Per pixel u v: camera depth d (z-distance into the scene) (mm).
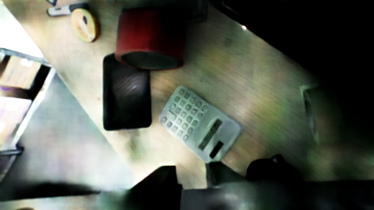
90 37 370
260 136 239
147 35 224
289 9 149
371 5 123
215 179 78
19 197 2070
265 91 241
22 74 1838
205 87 278
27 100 1875
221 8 252
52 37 470
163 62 305
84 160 1686
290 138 224
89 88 390
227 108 261
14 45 1466
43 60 1705
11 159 2114
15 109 1844
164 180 82
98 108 373
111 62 352
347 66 208
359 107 200
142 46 223
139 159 317
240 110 253
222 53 272
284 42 197
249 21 199
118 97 328
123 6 277
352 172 198
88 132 1699
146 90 309
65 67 434
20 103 1845
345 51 210
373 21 203
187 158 279
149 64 307
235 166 249
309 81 221
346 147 201
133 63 293
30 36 517
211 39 281
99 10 401
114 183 1507
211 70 276
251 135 244
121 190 63
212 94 272
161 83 313
